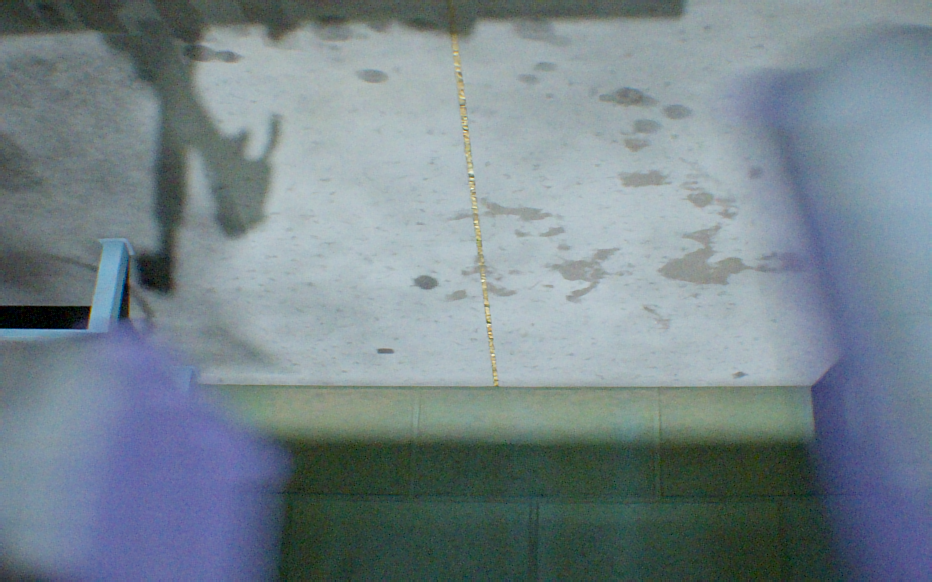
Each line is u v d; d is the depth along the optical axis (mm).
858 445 54
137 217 2112
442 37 1719
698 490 2481
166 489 79
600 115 1851
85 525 71
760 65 1743
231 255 2209
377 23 1695
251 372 2590
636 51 1729
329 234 2143
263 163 1976
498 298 2306
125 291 2323
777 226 65
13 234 2168
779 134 66
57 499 73
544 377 2566
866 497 52
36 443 75
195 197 2057
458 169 1976
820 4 1634
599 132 1885
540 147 1921
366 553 2461
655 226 2092
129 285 2304
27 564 70
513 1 1654
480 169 1974
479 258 2190
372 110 1858
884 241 58
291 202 2066
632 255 2170
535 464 2527
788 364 2490
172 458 81
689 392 2578
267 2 1667
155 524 77
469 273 2233
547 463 2527
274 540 2483
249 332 2445
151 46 1743
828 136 63
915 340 54
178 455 81
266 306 2357
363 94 1827
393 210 2077
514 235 2129
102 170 1999
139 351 80
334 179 2008
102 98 1843
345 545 2471
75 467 74
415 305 2336
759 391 2570
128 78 1803
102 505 73
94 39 1734
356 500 2515
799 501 2461
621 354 2473
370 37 1722
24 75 1799
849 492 55
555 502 2491
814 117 64
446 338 2440
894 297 56
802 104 65
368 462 2548
